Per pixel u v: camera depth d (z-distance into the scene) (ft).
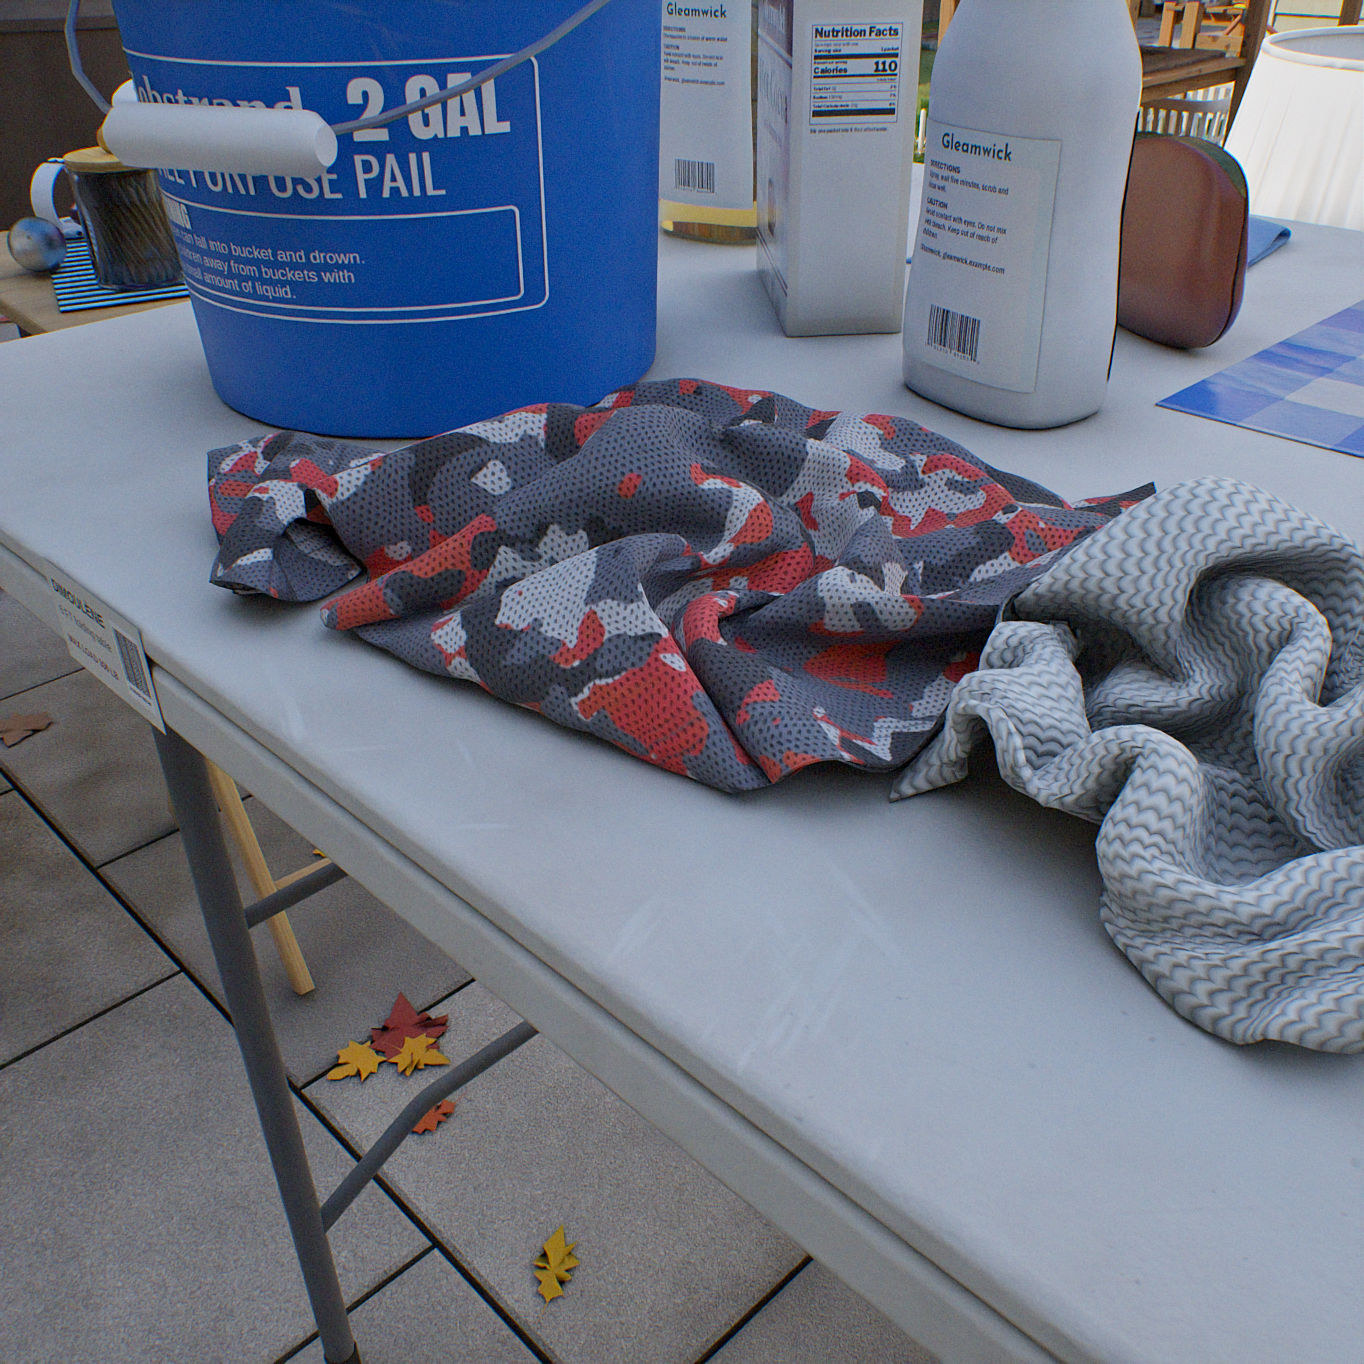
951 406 1.836
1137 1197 0.758
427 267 1.652
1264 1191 0.760
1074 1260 0.725
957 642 1.263
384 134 1.557
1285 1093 0.820
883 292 2.113
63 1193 3.637
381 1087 3.935
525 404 1.795
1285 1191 0.760
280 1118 2.669
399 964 4.377
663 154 2.652
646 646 1.117
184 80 1.584
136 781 5.271
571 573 1.200
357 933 4.508
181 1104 3.893
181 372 2.040
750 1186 0.882
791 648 1.243
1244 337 2.106
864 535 1.247
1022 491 1.502
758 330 2.177
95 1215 3.576
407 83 1.531
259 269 1.682
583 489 1.253
